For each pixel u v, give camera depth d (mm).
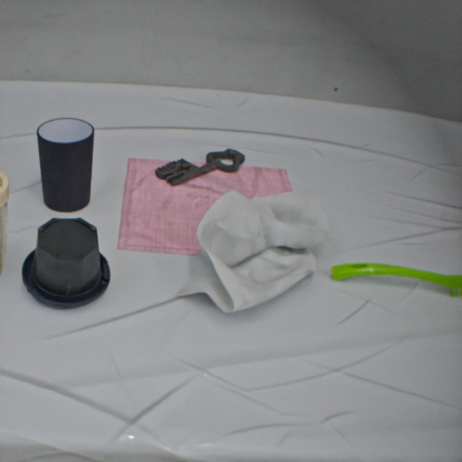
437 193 1062
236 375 772
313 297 869
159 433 699
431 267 919
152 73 1608
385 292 877
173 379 767
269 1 1464
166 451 686
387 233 973
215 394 751
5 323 831
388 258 930
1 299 862
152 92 1262
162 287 879
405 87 1549
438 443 683
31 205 1008
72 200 980
